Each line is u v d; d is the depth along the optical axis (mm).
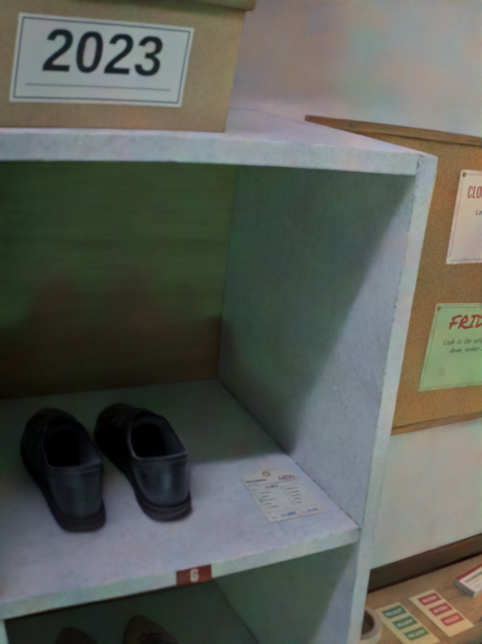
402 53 932
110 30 376
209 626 882
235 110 732
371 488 637
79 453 586
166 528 568
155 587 509
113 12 373
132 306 773
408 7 910
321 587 719
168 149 414
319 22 833
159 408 771
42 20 341
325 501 675
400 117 969
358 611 685
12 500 528
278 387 752
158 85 416
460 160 1054
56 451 606
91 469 515
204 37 426
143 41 396
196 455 697
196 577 534
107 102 394
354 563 662
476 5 982
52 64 357
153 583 507
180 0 400
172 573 518
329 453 679
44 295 689
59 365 726
